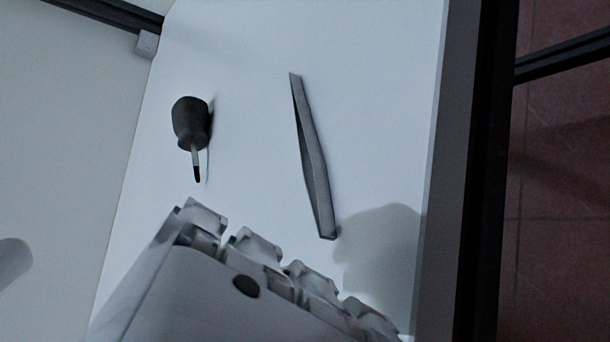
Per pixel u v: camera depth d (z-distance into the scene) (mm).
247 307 83
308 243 244
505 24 225
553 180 987
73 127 876
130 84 933
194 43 624
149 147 739
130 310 70
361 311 143
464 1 199
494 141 213
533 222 1004
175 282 78
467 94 194
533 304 961
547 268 953
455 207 184
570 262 917
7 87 834
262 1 409
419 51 201
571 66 795
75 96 884
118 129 913
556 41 1061
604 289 853
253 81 380
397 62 213
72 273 850
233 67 439
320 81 276
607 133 914
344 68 254
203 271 85
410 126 194
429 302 172
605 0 984
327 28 284
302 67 303
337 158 239
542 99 1056
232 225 345
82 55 897
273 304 90
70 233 855
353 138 230
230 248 106
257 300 87
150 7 915
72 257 852
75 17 899
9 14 848
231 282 88
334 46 271
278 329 82
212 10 575
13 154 827
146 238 597
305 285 139
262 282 96
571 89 1001
